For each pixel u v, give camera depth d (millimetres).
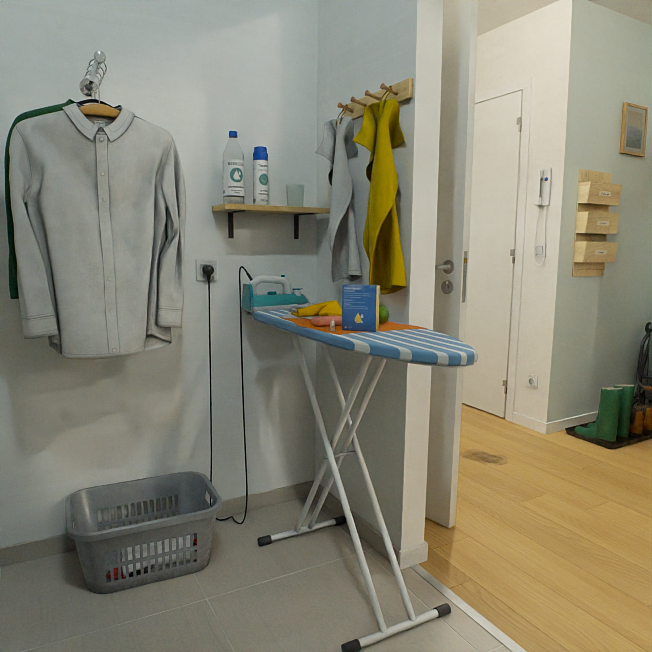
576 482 2569
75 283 1580
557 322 3160
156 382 2031
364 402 1682
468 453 2936
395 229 1705
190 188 1993
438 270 2058
